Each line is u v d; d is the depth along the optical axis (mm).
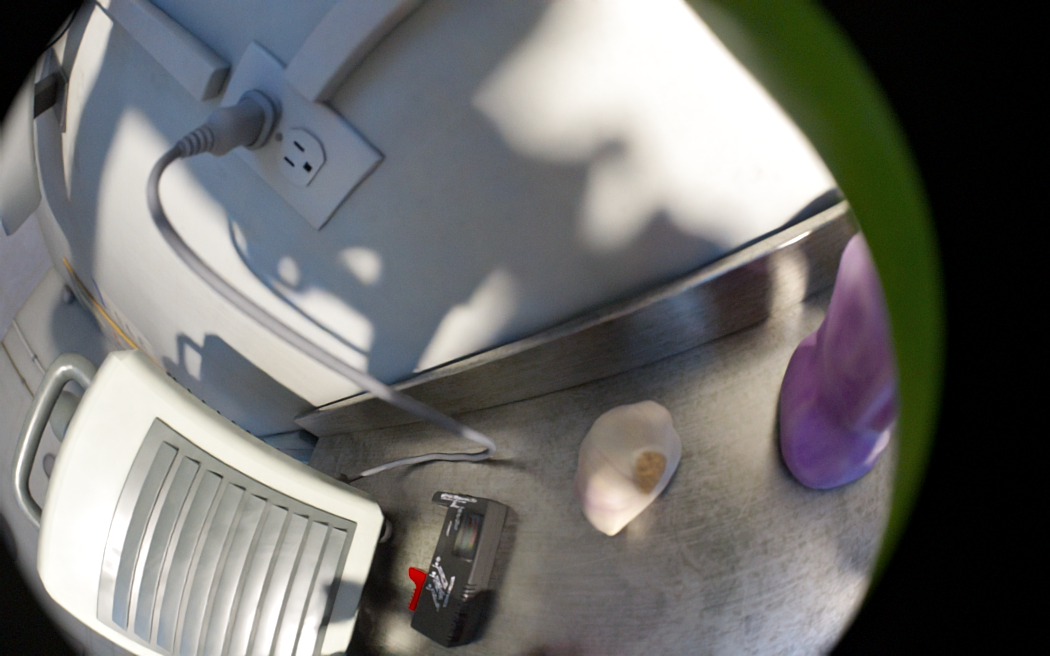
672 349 158
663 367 164
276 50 82
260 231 176
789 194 73
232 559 108
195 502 108
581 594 106
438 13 71
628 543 111
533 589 124
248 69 86
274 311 246
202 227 180
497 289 180
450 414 280
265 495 148
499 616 121
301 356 299
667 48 58
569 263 154
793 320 99
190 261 72
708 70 56
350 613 146
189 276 235
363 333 242
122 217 179
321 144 121
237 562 109
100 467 65
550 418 205
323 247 179
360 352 265
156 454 101
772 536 53
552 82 88
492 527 161
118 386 93
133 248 219
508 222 144
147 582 53
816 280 81
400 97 104
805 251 76
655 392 158
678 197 108
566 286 166
